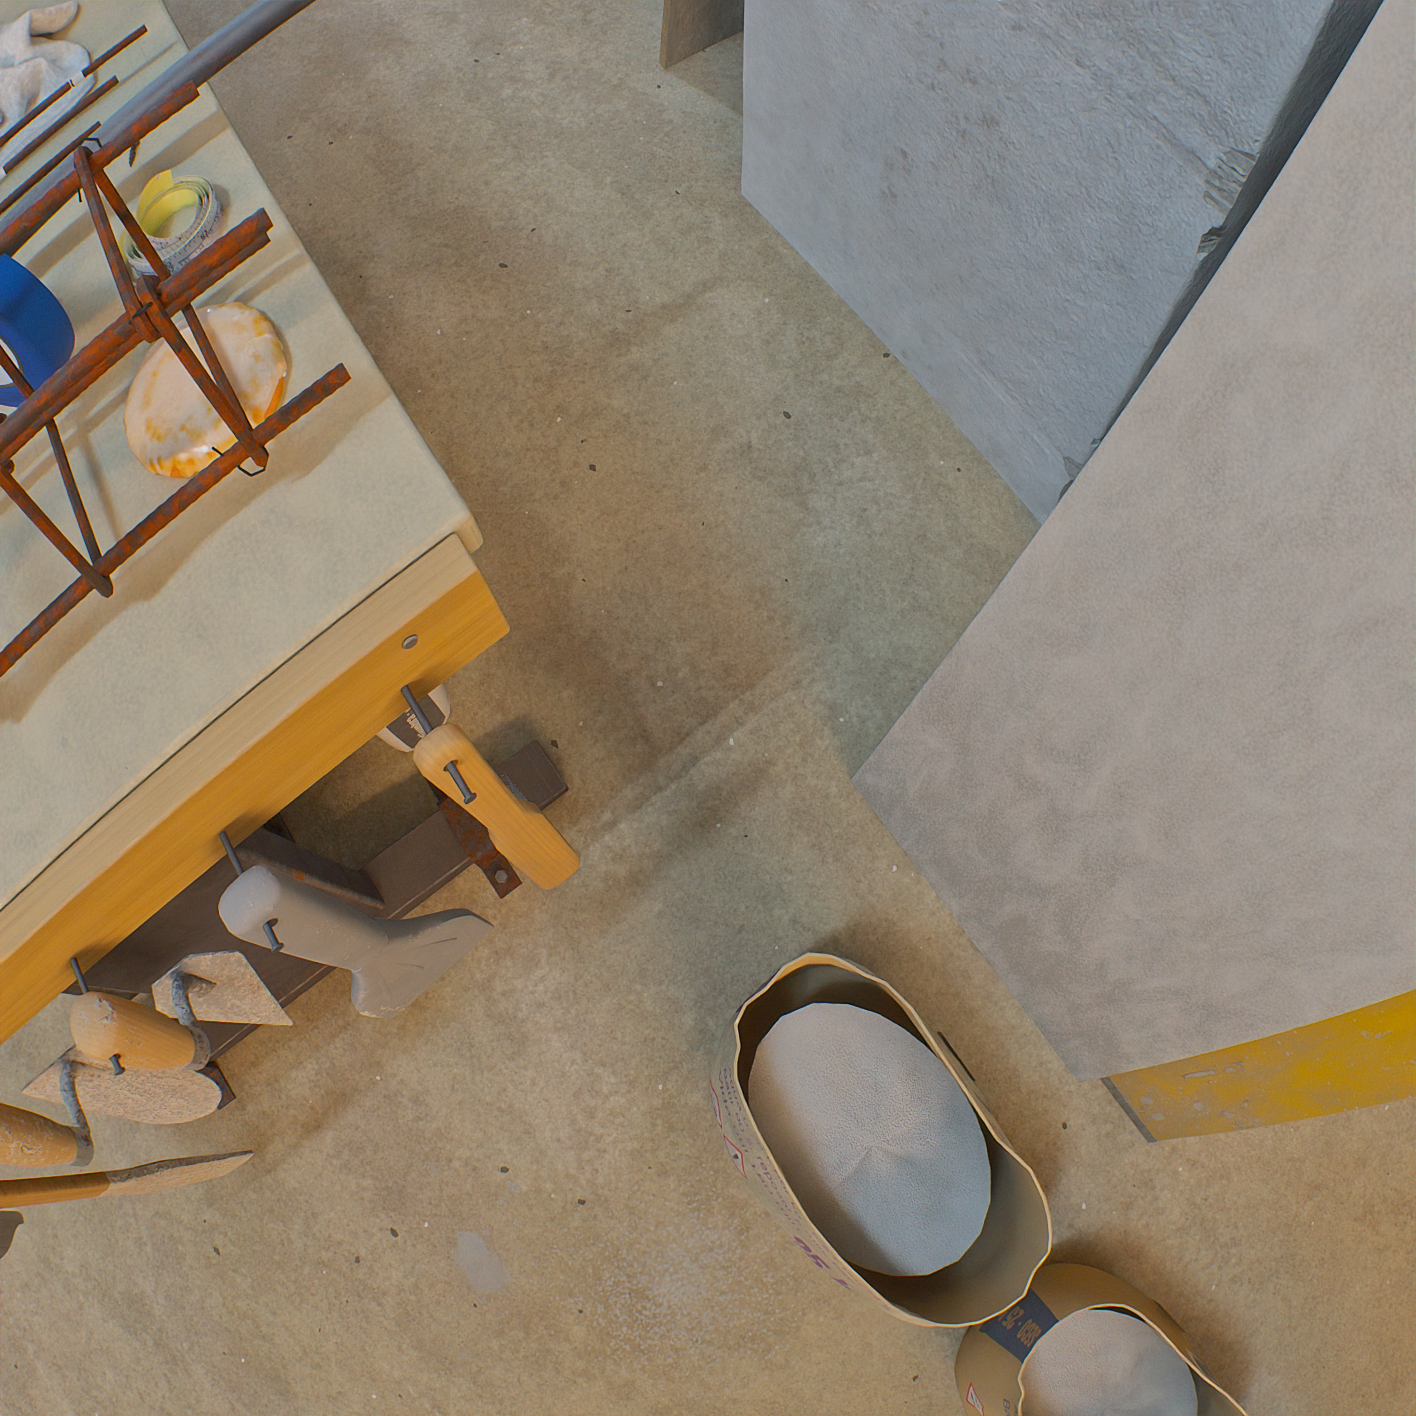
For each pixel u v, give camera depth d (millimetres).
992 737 834
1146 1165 956
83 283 464
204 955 516
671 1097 988
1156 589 605
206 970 526
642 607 1153
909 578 1167
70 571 410
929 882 1053
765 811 1083
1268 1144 956
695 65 1428
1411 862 507
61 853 372
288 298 455
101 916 395
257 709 393
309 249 1318
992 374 1097
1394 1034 590
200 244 459
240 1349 864
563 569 1166
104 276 465
